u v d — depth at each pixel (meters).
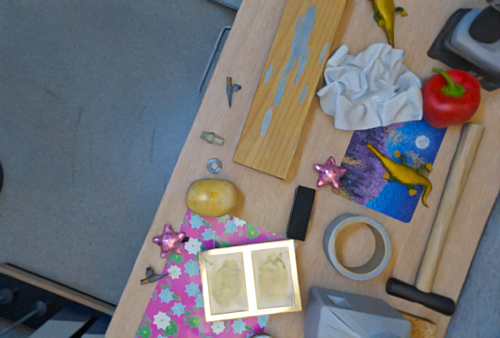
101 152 1.563
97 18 1.581
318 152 0.713
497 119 0.716
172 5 1.584
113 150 1.563
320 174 0.697
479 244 0.723
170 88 1.573
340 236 0.708
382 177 0.710
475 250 0.709
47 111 1.568
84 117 1.568
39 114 1.567
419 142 0.712
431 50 0.702
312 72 0.680
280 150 0.675
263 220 0.709
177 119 1.568
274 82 0.679
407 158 0.711
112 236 1.552
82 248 1.550
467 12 0.676
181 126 1.567
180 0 1.585
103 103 1.570
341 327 0.564
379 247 0.686
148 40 1.579
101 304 1.498
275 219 0.709
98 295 1.543
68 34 1.579
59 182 1.558
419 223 0.709
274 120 0.677
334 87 0.678
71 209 1.555
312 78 0.680
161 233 0.707
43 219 1.553
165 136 1.566
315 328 0.596
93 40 1.578
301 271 0.706
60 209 1.555
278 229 0.708
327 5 0.684
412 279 0.706
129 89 1.572
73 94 1.571
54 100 1.569
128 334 0.701
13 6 1.582
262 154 0.675
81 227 1.552
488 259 0.685
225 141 0.714
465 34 0.653
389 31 0.705
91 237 1.551
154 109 1.570
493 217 0.716
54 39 1.578
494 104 0.717
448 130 0.715
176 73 1.575
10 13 1.581
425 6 0.723
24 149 1.562
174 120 1.568
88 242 1.550
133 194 1.557
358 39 0.721
